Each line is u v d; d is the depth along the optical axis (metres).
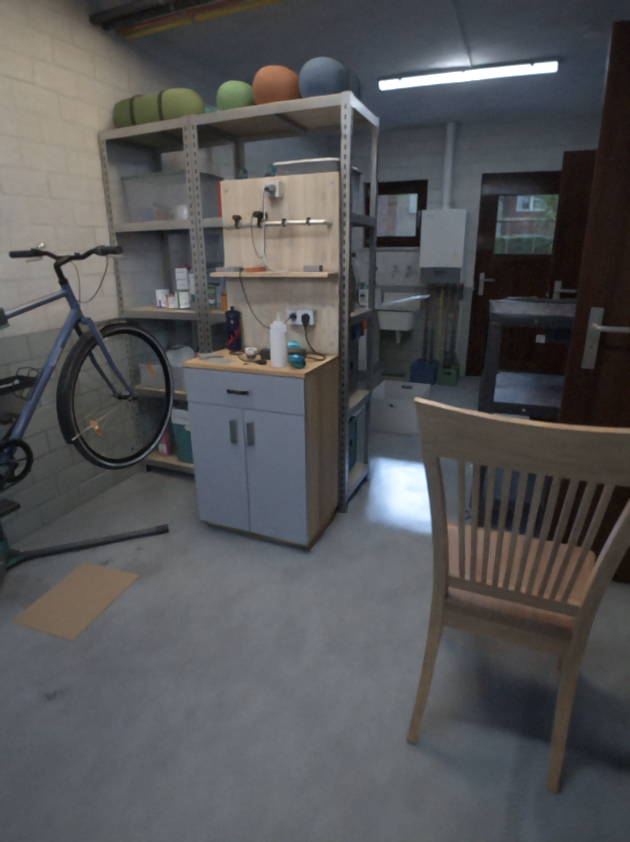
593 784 1.164
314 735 1.324
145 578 1.999
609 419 1.743
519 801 1.135
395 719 1.369
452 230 4.580
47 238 2.201
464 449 0.947
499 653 1.596
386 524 2.398
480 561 1.337
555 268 3.427
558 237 3.357
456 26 2.520
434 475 1.019
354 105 1.929
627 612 1.761
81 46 2.198
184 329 3.241
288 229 2.093
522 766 1.221
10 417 1.828
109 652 1.612
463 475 0.987
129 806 1.132
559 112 4.042
